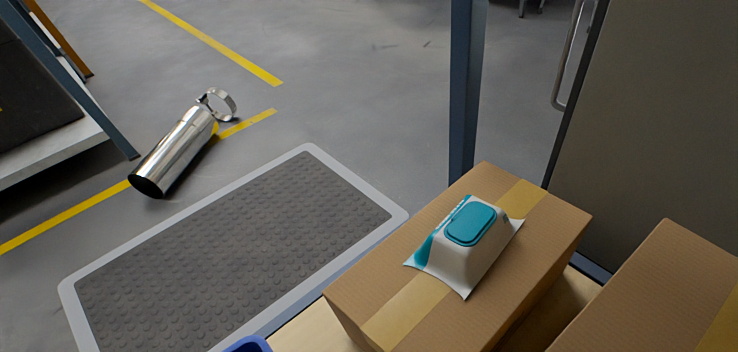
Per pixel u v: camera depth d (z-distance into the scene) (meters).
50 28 1.328
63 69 0.875
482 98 1.261
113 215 0.974
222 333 0.743
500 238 0.418
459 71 0.513
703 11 0.350
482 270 0.403
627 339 0.292
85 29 1.876
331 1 1.917
